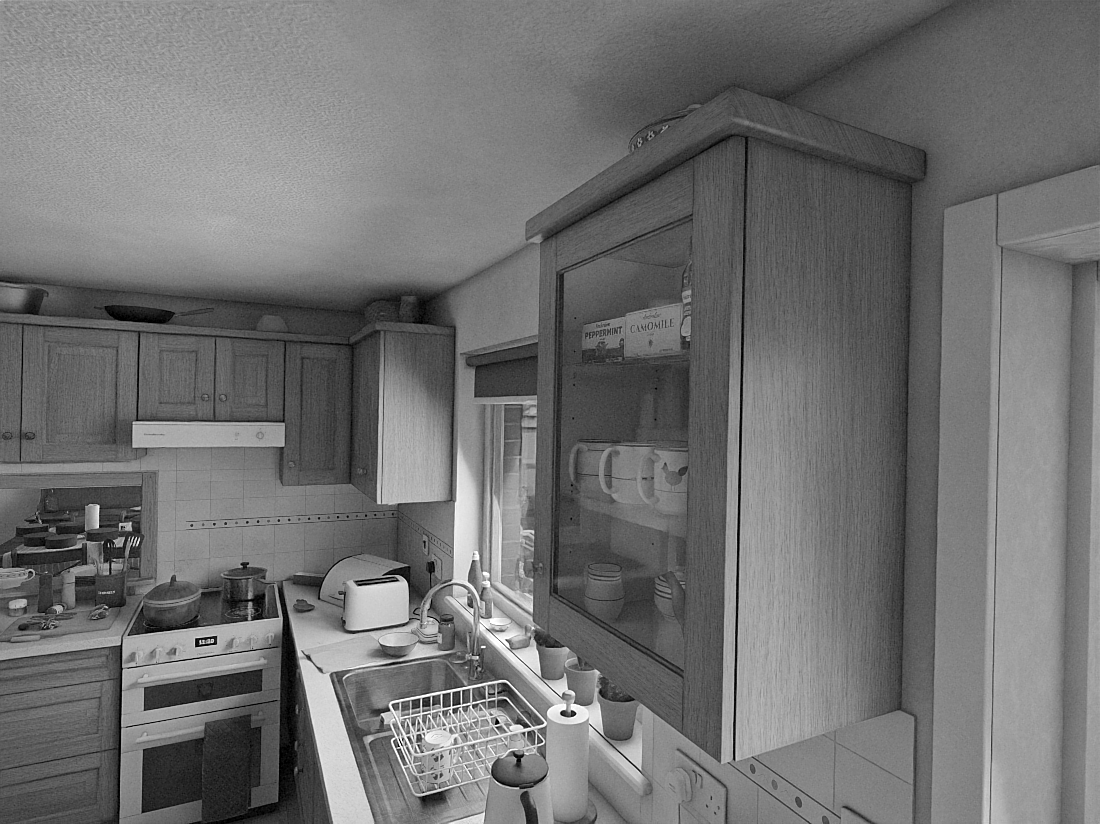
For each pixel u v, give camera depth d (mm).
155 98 1089
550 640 1853
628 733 1513
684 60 938
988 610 734
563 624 1044
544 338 1131
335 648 2377
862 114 913
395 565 2978
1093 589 795
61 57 965
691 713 744
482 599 2369
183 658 2591
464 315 2574
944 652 776
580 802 1407
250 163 1373
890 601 827
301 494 3358
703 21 844
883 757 857
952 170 794
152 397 2779
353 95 1064
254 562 3257
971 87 775
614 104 1077
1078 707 800
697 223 750
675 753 1251
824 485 766
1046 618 792
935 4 800
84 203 1674
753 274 709
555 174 1400
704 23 848
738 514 707
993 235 734
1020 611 764
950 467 774
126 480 2991
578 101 1069
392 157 1324
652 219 835
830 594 773
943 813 774
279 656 2753
